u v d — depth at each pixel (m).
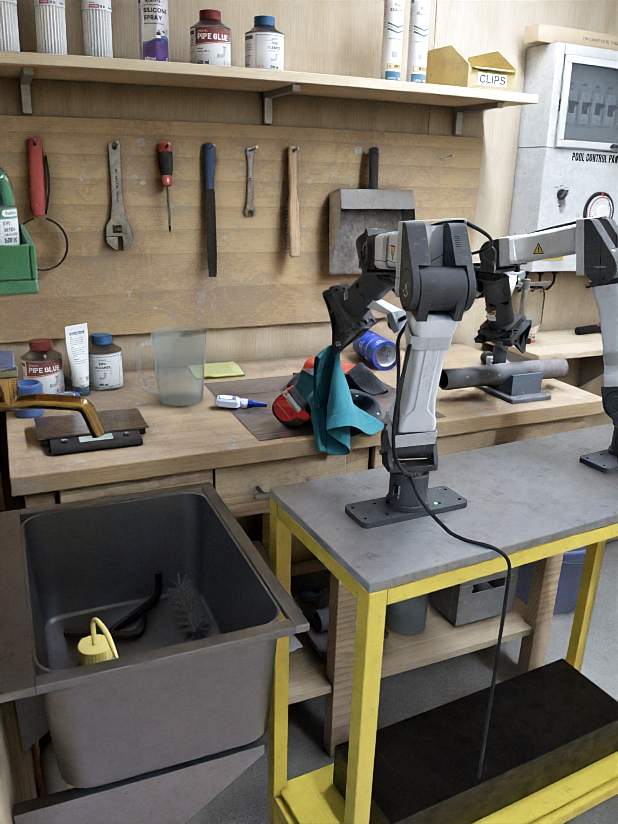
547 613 1.921
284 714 1.341
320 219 1.903
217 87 1.666
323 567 2.211
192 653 0.823
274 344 1.980
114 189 1.659
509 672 2.083
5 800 0.784
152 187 1.704
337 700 1.704
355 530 1.066
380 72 1.856
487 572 1.030
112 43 1.583
